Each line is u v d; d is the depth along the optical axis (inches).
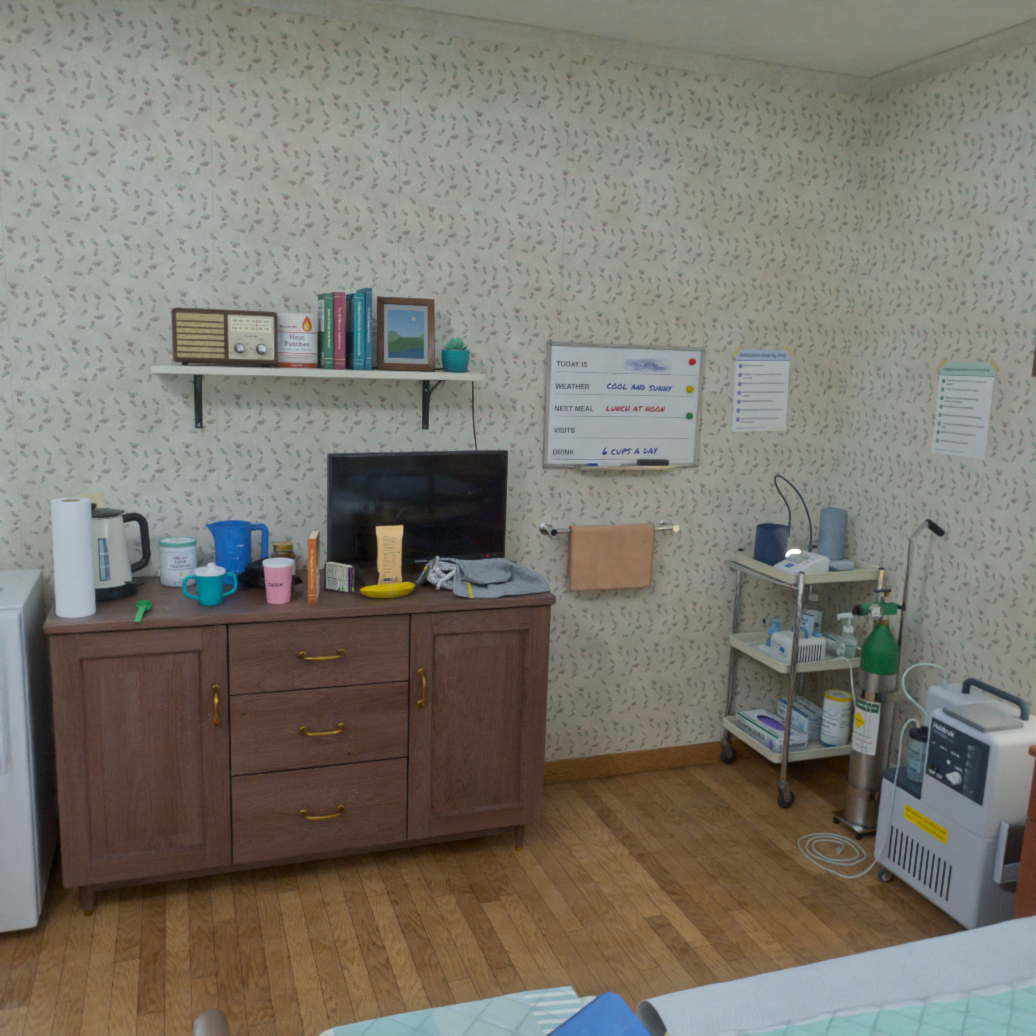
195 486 109.43
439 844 114.63
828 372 134.89
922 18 103.84
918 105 121.08
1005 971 52.30
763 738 130.38
